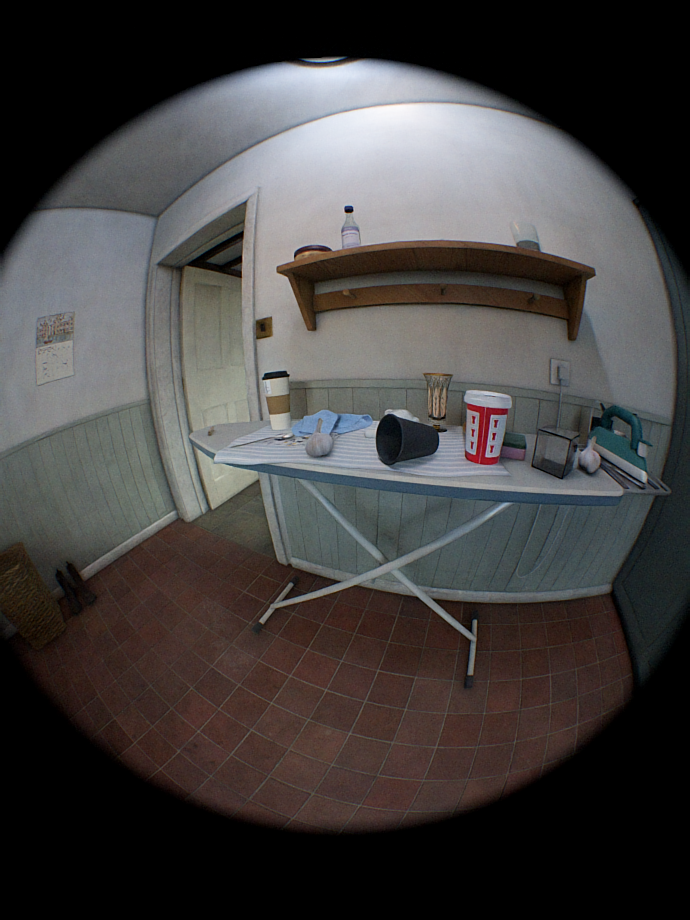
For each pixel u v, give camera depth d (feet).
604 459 1.231
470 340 2.216
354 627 3.004
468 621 2.761
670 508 0.901
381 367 2.691
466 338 2.227
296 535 4.027
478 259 1.586
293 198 2.222
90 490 3.335
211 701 1.568
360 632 2.908
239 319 6.393
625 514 1.707
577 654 1.320
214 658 2.266
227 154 1.869
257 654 2.476
